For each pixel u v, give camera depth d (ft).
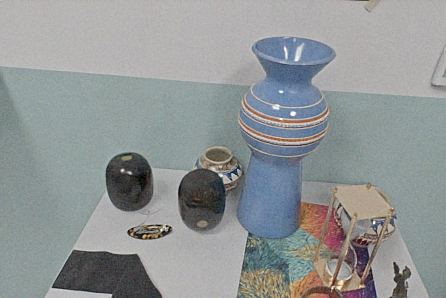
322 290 1.897
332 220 2.408
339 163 2.686
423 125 2.454
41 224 3.355
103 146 2.787
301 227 2.339
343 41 2.187
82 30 2.290
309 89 1.812
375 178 2.735
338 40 2.187
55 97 2.580
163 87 2.459
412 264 2.132
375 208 1.666
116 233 2.241
